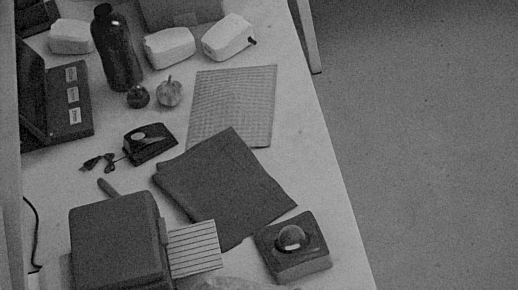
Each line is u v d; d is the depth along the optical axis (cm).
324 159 235.3
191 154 240.9
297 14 408.3
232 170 235.7
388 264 330.7
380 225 340.5
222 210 229.1
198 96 252.5
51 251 231.1
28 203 232.7
